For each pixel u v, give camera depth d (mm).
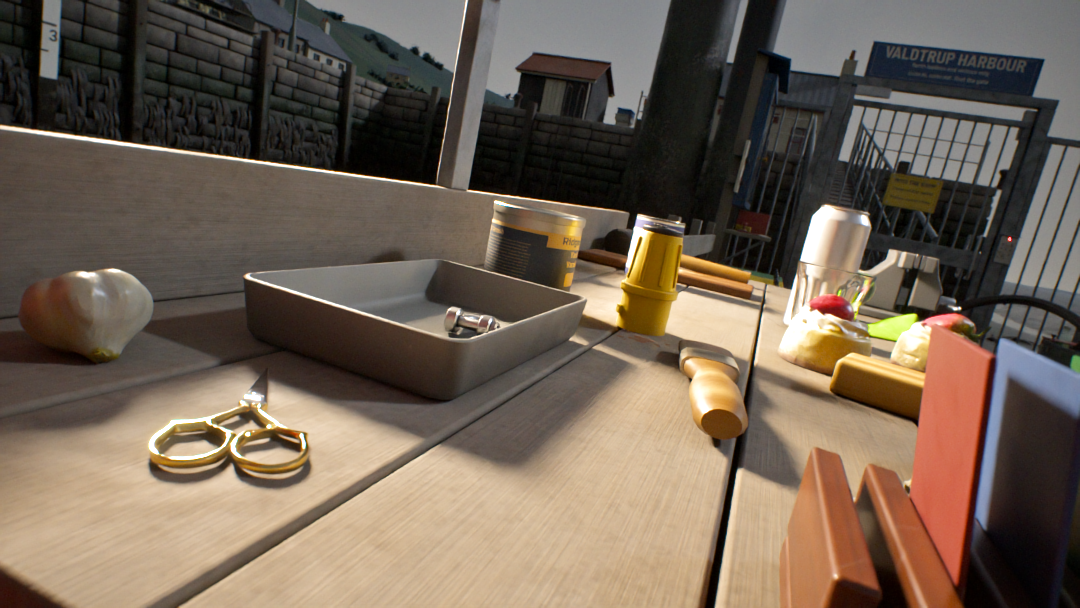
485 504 223
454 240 705
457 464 248
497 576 184
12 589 148
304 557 175
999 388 176
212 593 155
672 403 384
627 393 386
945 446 160
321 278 398
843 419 429
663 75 3661
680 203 3747
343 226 518
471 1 642
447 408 305
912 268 1112
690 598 192
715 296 970
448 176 672
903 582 145
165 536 173
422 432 273
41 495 180
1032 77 4001
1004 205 4120
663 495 258
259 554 179
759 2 6772
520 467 257
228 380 285
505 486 239
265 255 446
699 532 234
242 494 200
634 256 578
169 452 216
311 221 481
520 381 369
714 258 3895
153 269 367
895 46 4246
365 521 198
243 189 413
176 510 185
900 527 165
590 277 897
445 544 194
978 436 138
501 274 573
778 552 232
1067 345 3582
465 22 647
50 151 301
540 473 255
